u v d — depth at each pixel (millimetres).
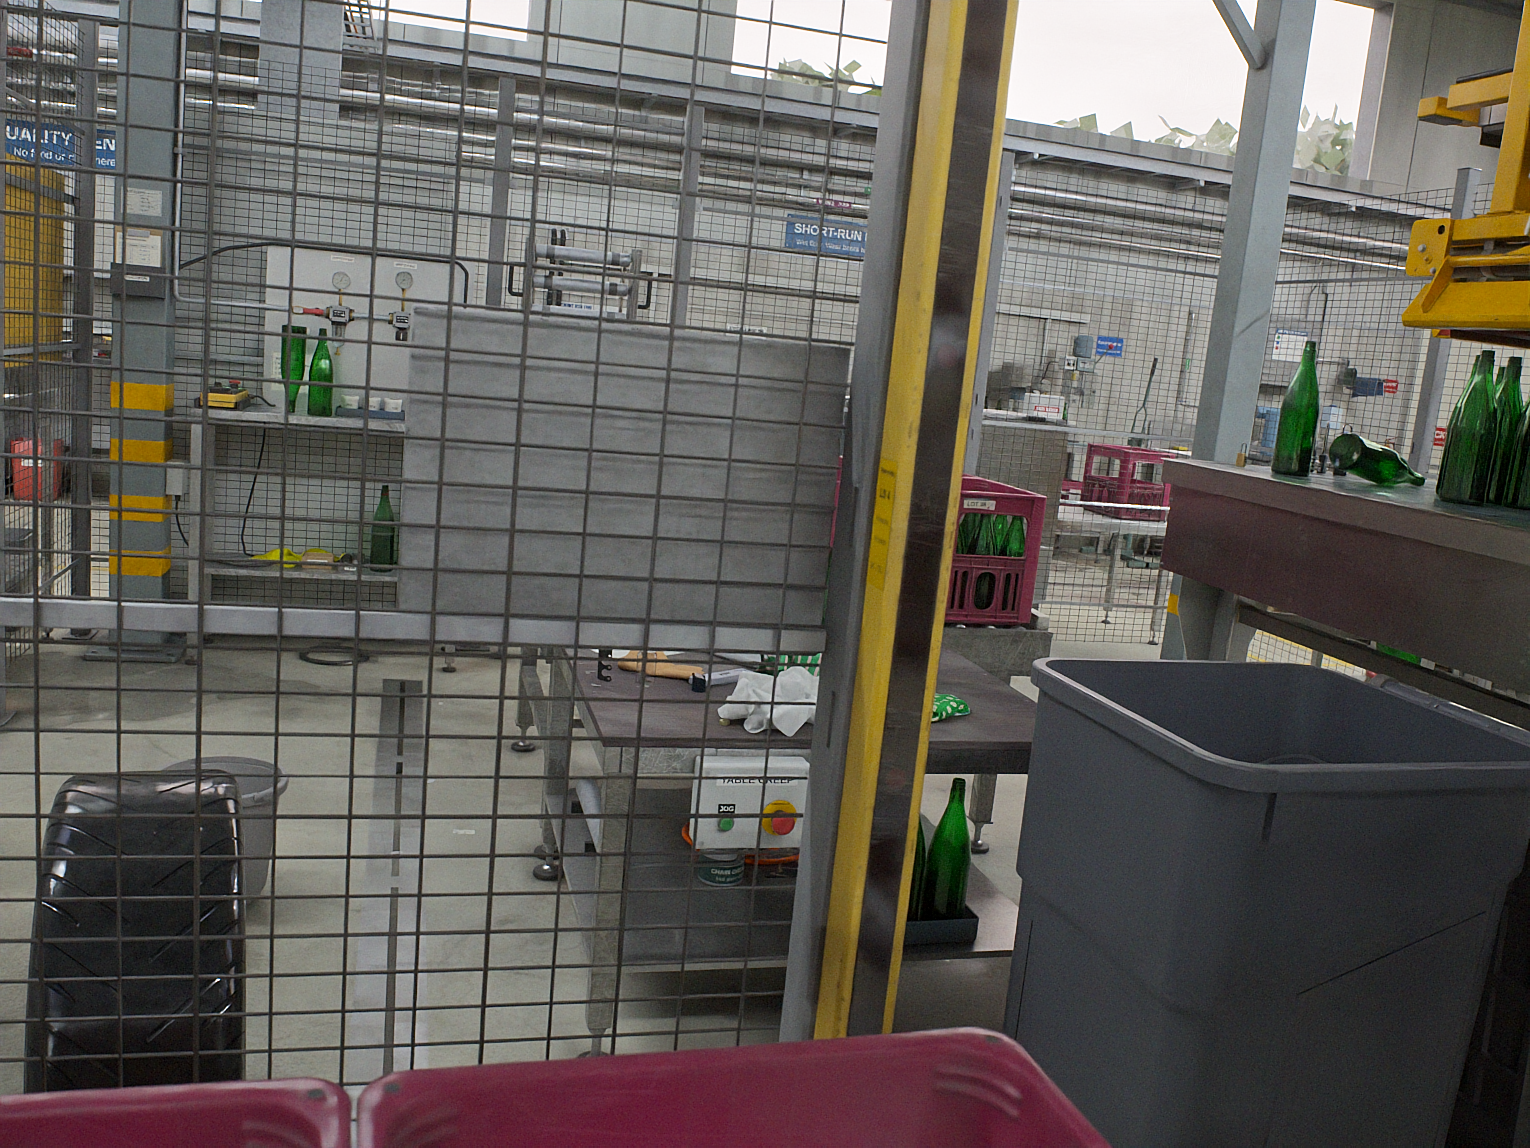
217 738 3785
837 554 952
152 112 4218
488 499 894
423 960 2597
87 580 4692
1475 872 1682
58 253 4364
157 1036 1407
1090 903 1809
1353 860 1612
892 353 878
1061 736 1902
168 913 1468
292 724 3984
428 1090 509
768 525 952
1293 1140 1697
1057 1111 539
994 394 9644
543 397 890
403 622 863
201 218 4626
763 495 947
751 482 942
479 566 901
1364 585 2462
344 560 4721
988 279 5396
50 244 4086
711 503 937
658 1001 2531
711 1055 554
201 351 4714
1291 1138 1695
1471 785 1628
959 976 2760
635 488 920
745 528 948
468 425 881
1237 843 1559
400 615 862
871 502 904
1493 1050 1889
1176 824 1623
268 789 2653
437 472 881
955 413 855
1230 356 5482
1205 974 1594
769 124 8805
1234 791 1551
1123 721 1721
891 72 888
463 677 4710
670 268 8770
